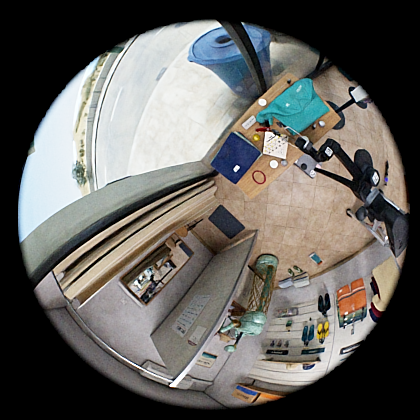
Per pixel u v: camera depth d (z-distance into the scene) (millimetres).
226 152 655
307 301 1250
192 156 1741
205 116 1332
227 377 615
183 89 1176
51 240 212
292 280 1841
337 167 839
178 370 290
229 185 1695
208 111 1274
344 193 897
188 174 1333
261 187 783
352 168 253
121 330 726
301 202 1296
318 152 370
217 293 1105
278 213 1525
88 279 344
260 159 698
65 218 340
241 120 619
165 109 1489
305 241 1467
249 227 1851
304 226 1395
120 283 1132
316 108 326
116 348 457
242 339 1428
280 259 1823
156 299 1350
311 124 415
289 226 1517
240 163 649
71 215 382
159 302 1346
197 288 1570
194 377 587
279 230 1622
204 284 1536
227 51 246
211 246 2477
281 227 1587
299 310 1217
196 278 1942
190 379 492
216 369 836
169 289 1563
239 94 926
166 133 1733
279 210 1500
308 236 1413
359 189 250
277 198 1446
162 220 865
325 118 335
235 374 643
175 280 1711
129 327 832
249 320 987
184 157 1813
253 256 2076
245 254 1436
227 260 1711
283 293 1858
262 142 637
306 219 1343
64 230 313
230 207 1853
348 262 1021
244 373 609
